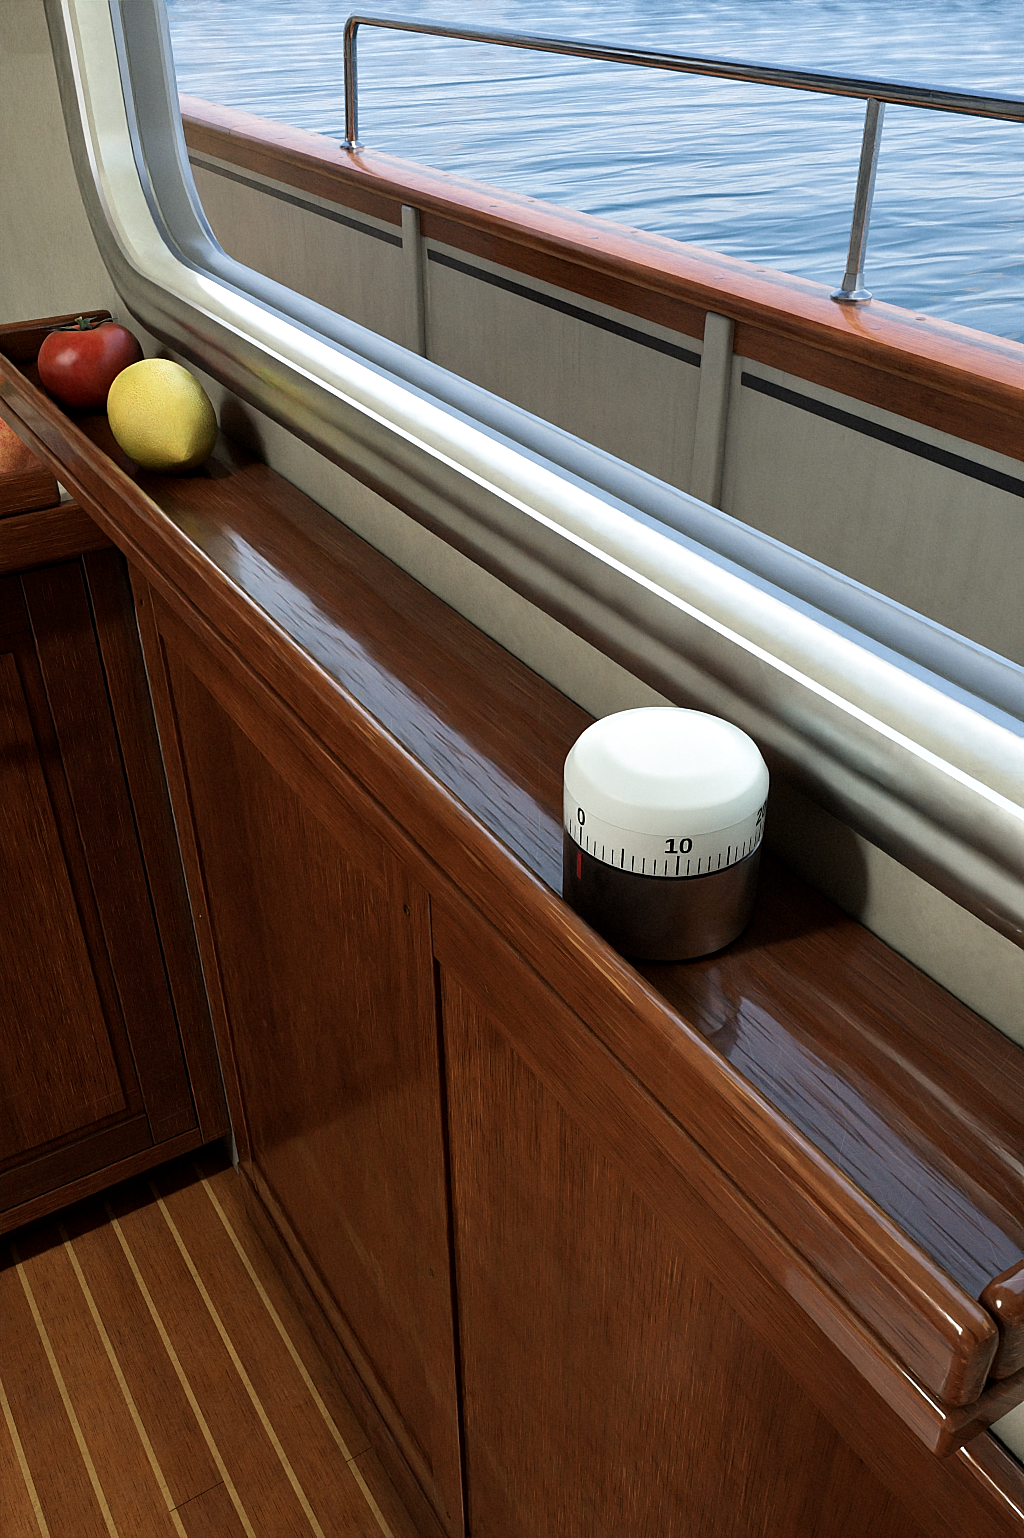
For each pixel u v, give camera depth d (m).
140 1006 1.394
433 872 0.446
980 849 0.359
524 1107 0.710
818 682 0.409
